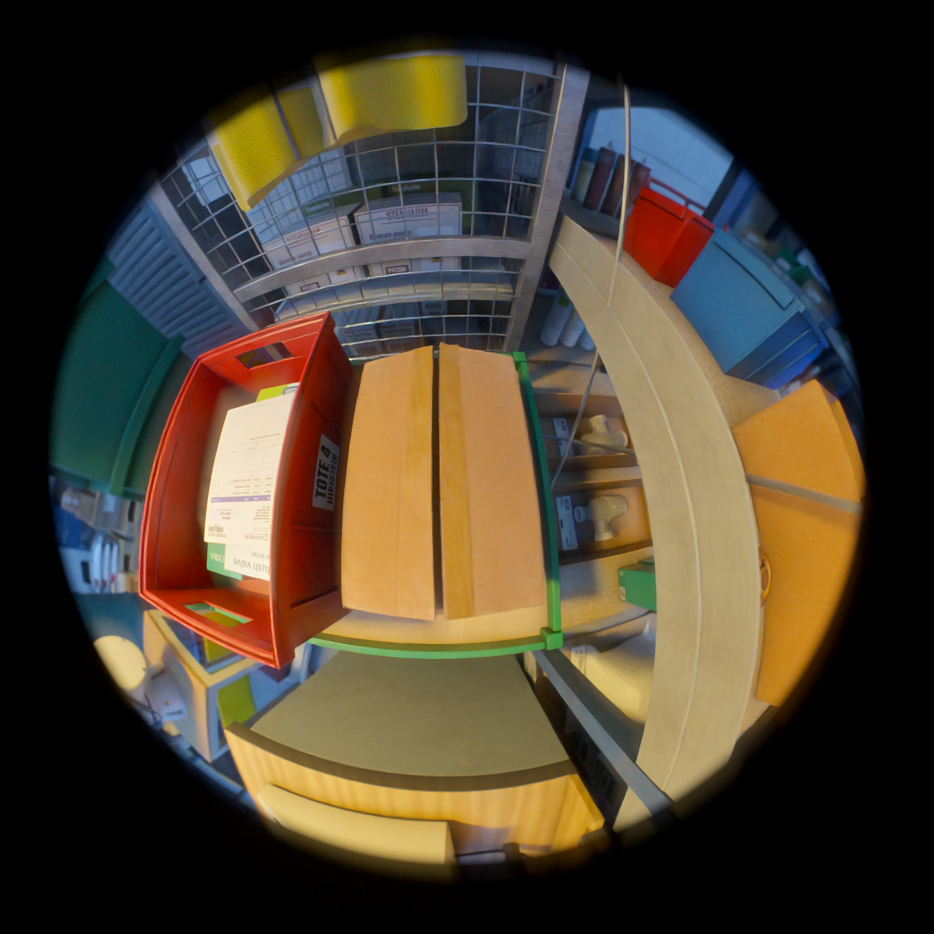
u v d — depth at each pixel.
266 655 0.116
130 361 0.352
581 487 0.506
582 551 0.522
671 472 0.134
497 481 0.213
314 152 0.088
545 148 0.123
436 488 0.338
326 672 0.386
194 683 0.207
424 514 0.192
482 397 0.243
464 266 0.401
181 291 0.648
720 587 0.079
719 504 0.091
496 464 0.219
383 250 0.259
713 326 0.160
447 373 0.243
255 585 0.270
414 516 0.194
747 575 0.062
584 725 0.164
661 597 0.128
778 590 0.067
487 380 0.253
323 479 0.252
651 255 0.214
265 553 0.198
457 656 0.238
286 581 0.153
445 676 0.431
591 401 0.564
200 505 0.246
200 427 0.253
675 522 0.127
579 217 0.334
